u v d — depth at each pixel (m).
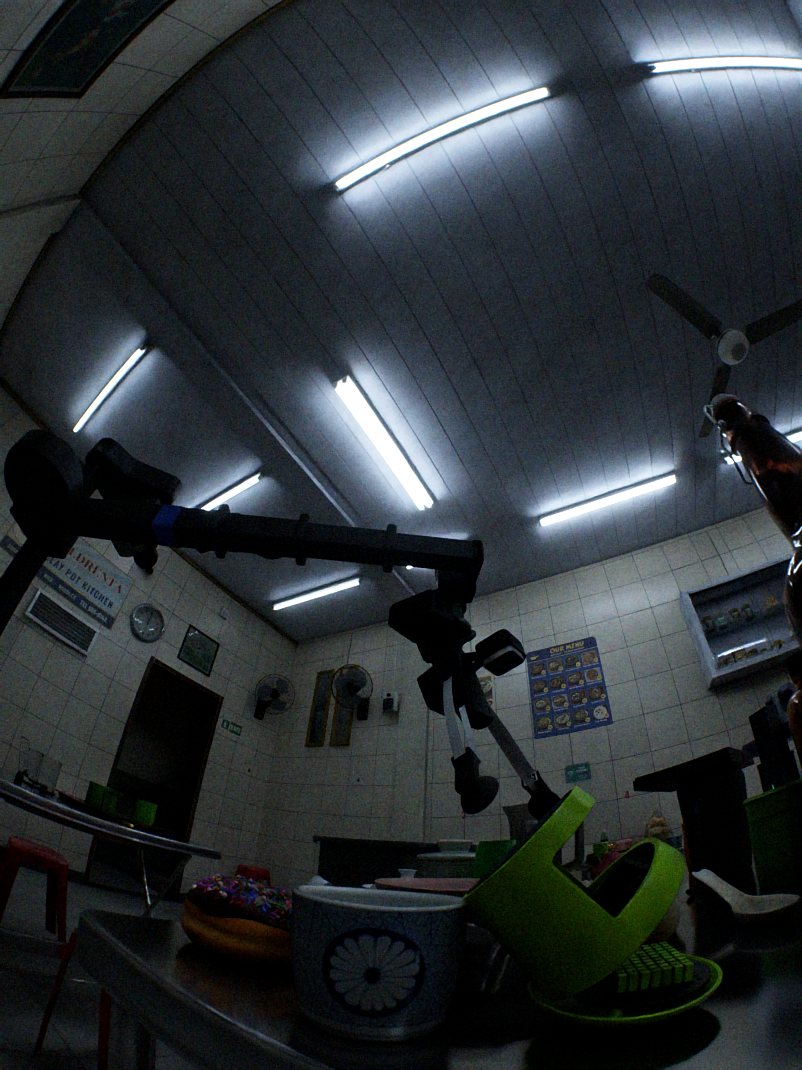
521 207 1.637
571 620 3.479
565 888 0.110
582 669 3.140
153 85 0.917
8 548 2.274
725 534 3.075
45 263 1.693
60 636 2.499
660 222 1.544
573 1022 0.077
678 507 3.093
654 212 1.506
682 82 0.866
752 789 1.840
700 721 2.353
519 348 2.271
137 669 3.109
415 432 2.792
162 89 0.994
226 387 2.508
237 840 3.305
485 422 2.692
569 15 0.734
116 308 2.049
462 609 0.569
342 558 0.521
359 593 4.280
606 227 1.639
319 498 3.245
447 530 3.500
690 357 2.121
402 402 2.620
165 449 2.965
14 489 0.445
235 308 2.132
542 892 0.112
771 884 0.197
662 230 1.576
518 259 1.862
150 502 0.504
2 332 1.980
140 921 0.167
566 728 2.902
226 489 3.277
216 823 3.195
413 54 1.031
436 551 0.510
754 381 2.127
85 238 1.606
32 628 2.328
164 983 0.097
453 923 0.123
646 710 2.643
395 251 1.884
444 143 1.411
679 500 3.034
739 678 2.342
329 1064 0.064
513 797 2.758
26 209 1.064
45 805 0.688
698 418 2.443
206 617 4.025
